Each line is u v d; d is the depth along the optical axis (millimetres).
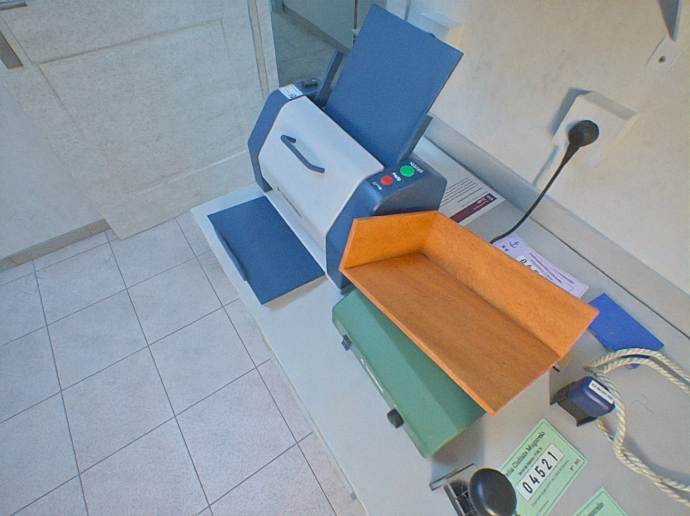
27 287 1661
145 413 1351
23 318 1569
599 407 460
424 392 469
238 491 1212
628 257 625
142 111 1478
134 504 1185
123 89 1385
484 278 523
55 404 1363
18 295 1636
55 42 1178
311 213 578
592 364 548
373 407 525
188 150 1716
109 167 1553
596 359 561
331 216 550
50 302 1618
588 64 556
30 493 1197
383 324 522
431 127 882
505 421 517
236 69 1593
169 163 1702
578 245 693
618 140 558
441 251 573
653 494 468
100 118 1404
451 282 545
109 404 1367
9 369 1438
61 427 1317
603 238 649
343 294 637
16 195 1530
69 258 1762
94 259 1761
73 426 1320
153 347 1503
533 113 665
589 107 544
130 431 1313
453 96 800
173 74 1455
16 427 1314
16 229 1623
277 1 3473
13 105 1322
